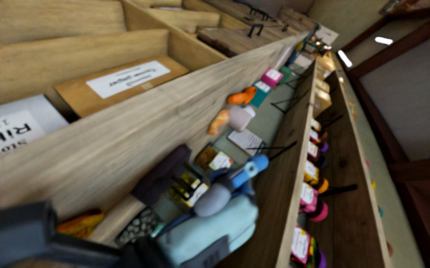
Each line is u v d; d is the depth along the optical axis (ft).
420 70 6.503
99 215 0.433
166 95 0.493
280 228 1.037
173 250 0.271
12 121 0.629
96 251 0.216
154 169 0.681
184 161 0.835
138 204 0.901
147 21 1.327
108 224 0.668
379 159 4.023
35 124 0.658
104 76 0.958
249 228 0.364
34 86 0.727
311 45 10.255
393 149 4.301
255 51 1.164
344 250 1.358
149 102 0.449
